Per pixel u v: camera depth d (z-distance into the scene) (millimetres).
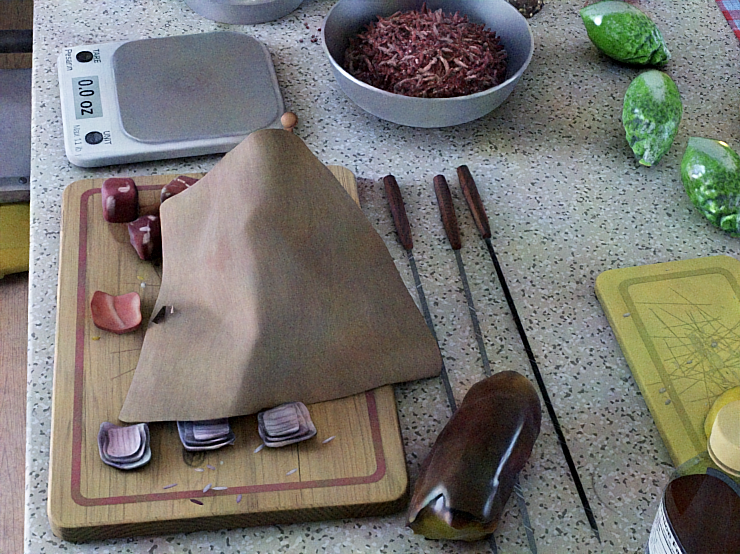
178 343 1015
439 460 935
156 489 946
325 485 953
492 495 909
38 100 1277
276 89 1269
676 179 1226
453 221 1160
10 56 2843
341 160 1230
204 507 937
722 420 768
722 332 1079
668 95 1223
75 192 1159
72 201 1151
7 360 2258
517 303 1111
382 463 968
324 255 1026
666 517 839
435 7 1331
